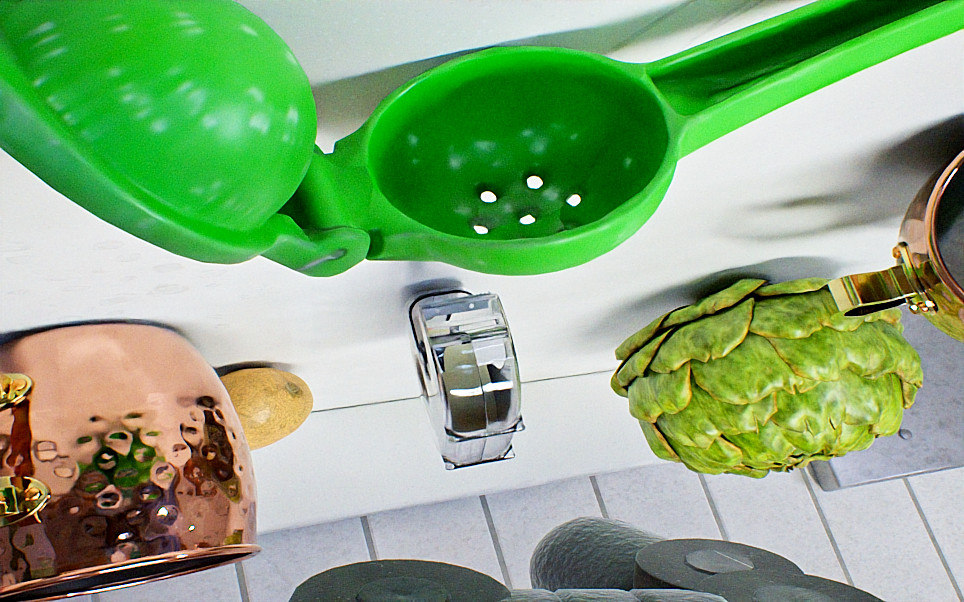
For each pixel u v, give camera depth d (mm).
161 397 327
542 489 604
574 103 225
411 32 208
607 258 393
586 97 223
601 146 225
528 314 453
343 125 242
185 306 348
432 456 574
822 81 205
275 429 431
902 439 658
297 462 553
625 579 161
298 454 555
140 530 307
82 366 324
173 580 531
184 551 311
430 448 576
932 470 655
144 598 524
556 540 176
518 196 232
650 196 191
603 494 613
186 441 324
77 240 276
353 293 371
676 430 446
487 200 308
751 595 116
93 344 331
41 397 317
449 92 223
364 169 203
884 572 640
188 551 311
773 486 645
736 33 208
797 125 299
